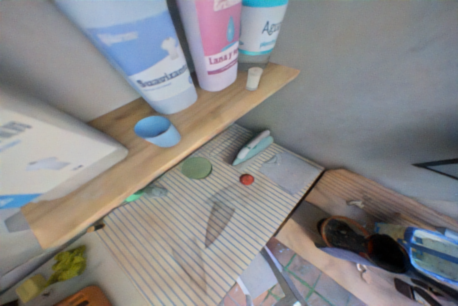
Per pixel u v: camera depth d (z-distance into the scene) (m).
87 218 0.151
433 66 0.202
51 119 0.103
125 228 0.475
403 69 0.222
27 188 0.122
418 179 0.381
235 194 0.526
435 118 0.250
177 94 0.200
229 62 0.218
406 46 0.200
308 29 0.248
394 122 0.295
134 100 0.256
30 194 0.129
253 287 0.813
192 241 0.450
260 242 0.444
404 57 0.210
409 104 0.254
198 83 0.279
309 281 0.993
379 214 0.495
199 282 0.397
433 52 0.191
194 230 0.467
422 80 0.220
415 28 0.184
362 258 0.302
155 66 0.149
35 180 0.122
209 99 0.252
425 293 0.346
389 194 0.466
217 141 0.656
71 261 0.435
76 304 0.349
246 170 0.577
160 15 0.120
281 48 0.300
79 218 0.152
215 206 0.505
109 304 0.392
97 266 0.445
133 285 0.419
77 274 0.430
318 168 0.573
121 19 0.106
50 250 0.449
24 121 0.088
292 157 0.592
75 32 0.154
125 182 0.172
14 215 0.264
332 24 0.225
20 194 0.122
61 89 0.181
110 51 0.123
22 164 0.106
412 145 0.313
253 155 0.569
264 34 0.216
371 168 0.450
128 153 0.195
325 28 0.233
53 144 0.111
